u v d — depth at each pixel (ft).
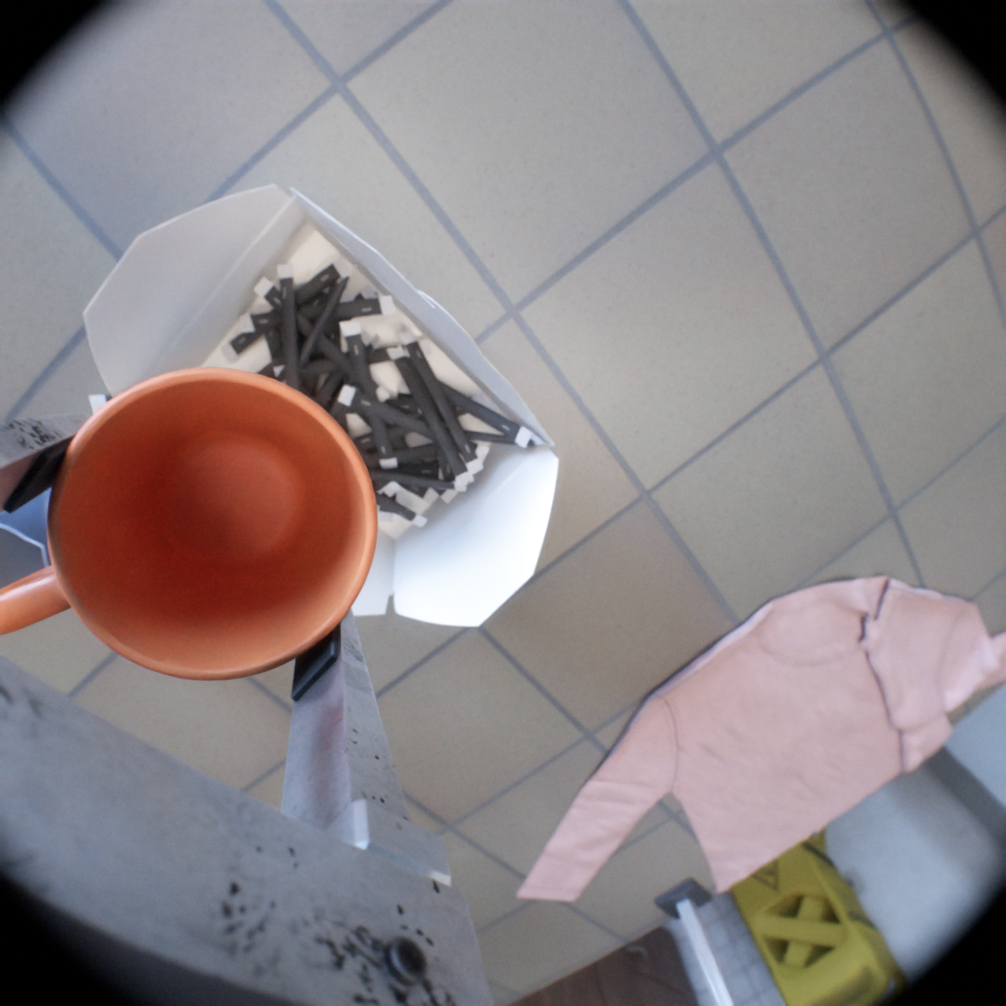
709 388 1.475
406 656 1.648
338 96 1.120
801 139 1.271
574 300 1.346
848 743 2.080
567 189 1.253
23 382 1.227
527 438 1.204
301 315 1.174
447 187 1.219
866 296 1.439
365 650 1.622
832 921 4.605
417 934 0.228
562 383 1.416
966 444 1.660
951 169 1.337
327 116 1.132
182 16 1.007
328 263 1.237
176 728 1.637
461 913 0.261
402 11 1.073
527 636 1.681
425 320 1.078
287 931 0.183
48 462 0.365
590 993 4.215
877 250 1.396
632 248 1.320
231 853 0.194
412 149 1.180
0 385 1.219
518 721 1.797
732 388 1.483
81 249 1.148
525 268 1.305
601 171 1.248
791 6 1.149
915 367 1.536
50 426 0.384
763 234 1.346
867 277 1.420
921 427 1.612
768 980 5.270
